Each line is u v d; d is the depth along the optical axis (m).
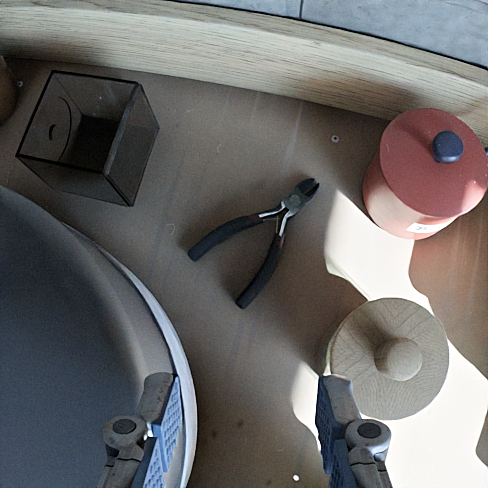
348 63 0.352
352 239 0.396
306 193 0.401
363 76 0.363
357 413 0.169
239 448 0.362
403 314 0.297
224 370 0.375
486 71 0.331
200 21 0.343
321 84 0.391
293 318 0.383
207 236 0.387
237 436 0.364
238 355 0.378
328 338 0.359
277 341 0.380
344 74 0.368
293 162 0.412
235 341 0.380
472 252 0.392
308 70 0.375
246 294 0.376
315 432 0.364
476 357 0.373
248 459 0.360
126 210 0.405
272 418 0.367
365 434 0.154
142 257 0.396
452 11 0.290
